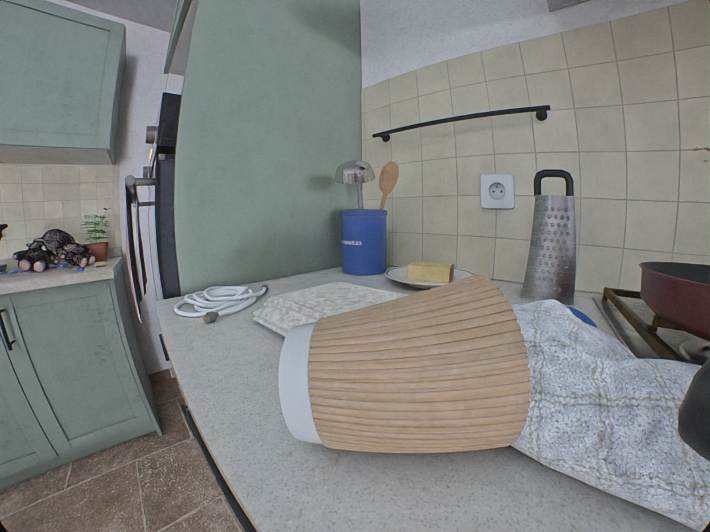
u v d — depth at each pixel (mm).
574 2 281
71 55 568
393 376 94
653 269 191
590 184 361
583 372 84
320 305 298
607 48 272
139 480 611
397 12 582
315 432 100
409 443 92
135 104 1025
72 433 574
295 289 490
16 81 454
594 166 349
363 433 93
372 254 610
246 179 500
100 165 949
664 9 191
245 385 180
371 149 737
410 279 527
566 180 335
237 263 508
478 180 537
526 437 87
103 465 616
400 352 98
